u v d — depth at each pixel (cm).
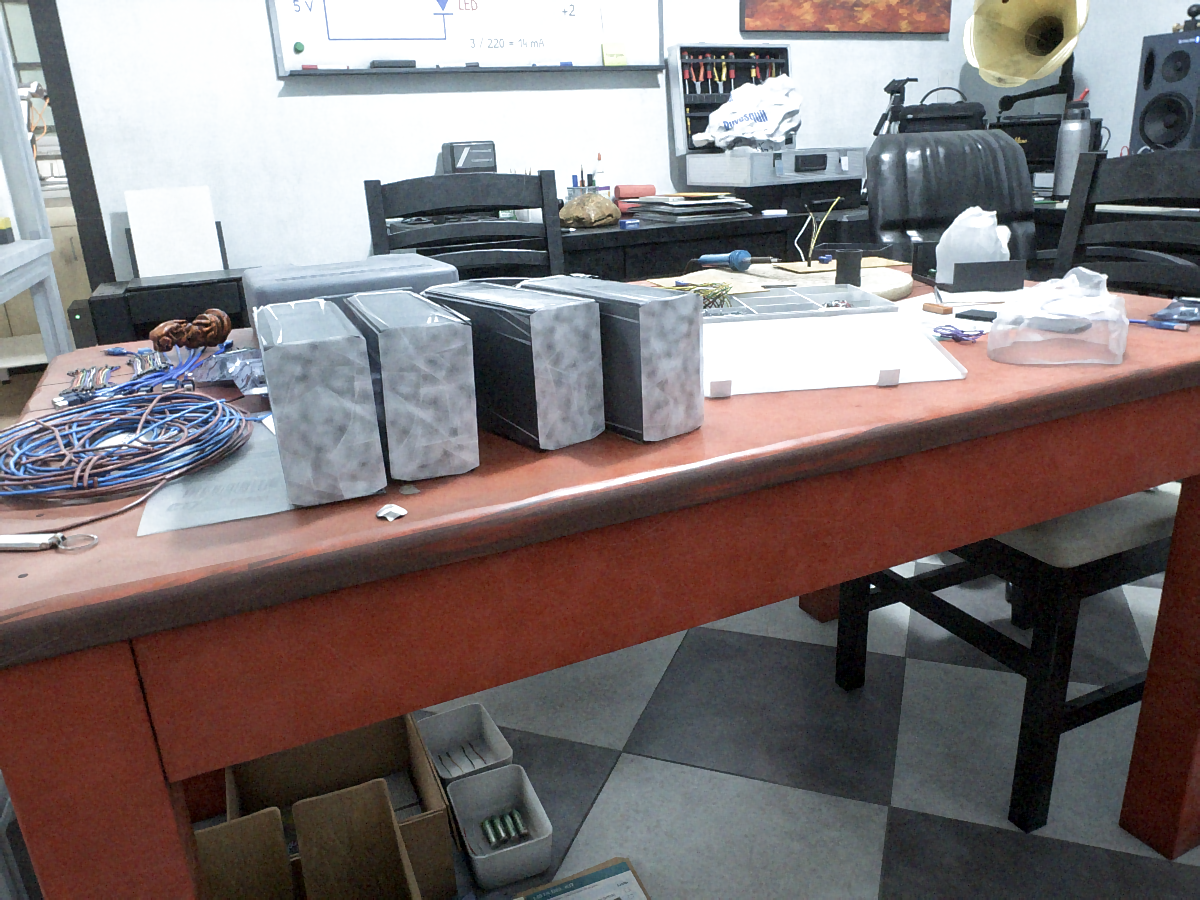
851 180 284.1
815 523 74.0
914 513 78.9
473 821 134.4
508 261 208.8
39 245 184.4
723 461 66.1
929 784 137.7
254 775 135.2
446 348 62.1
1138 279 144.4
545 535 60.5
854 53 318.3
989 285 127.3
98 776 53.5
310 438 58.7
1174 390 90.9
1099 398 82.5
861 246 164.9
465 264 206.0
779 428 72.1
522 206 208.3
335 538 55.4
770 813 133.5
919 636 178.6
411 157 266.2
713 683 166.5
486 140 273.8
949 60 336.0
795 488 72.0
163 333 105.4
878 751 145.8
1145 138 284.2
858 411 75.6
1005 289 127.5
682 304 68.6
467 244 221.6
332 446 59.4
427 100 263.4
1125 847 123.5
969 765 141.4
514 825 133.2
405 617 60.0
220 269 242.3
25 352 390.5
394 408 61.9
